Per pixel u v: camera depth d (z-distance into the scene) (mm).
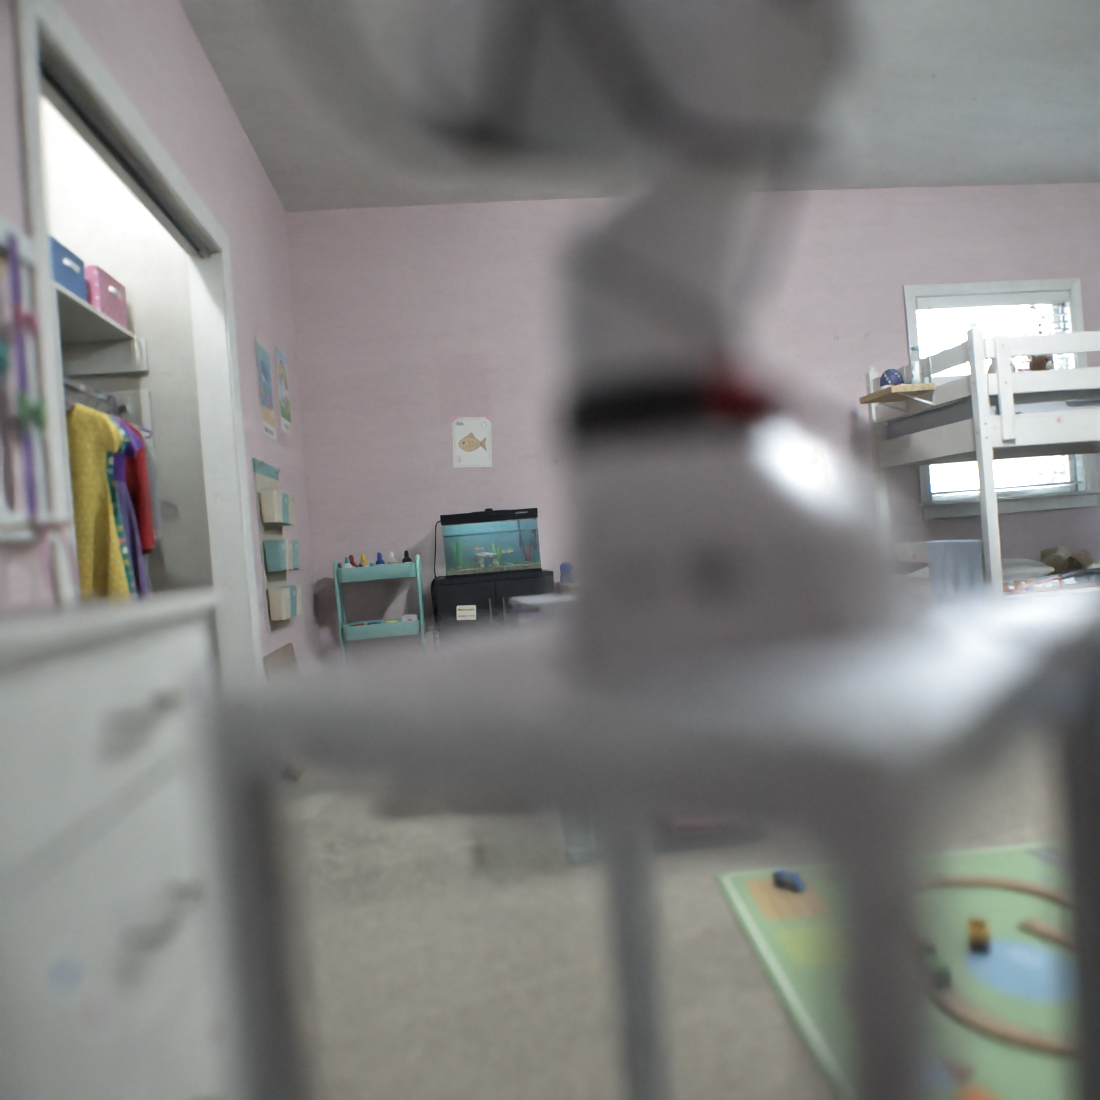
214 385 3345
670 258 459
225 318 3354
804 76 464
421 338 5012
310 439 4951
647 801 305
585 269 473
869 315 5281
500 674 408
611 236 464
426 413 5016
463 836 2672
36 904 691
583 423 475
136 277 3463
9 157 1694
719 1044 1474
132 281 3461
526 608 2782
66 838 751
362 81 3630
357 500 4978
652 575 444
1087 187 5426
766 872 2184
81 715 803
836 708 275
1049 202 5399
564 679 378
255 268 3987
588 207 5107
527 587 4726
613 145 508
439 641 578
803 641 390
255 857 477
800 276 5237
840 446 5263
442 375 5024
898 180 5182
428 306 5015
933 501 5399
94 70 2140
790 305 5231
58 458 1797
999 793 2644
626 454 462
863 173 5039
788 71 460
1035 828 2329
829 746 262
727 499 427
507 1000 1678
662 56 460
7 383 1629
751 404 444
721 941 1849
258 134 4004
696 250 462
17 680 696
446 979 1780
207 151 3261
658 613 447
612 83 472
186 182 2885
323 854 2604
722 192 465
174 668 1073
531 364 5076
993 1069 1326
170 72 2843
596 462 471
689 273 460
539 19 426
